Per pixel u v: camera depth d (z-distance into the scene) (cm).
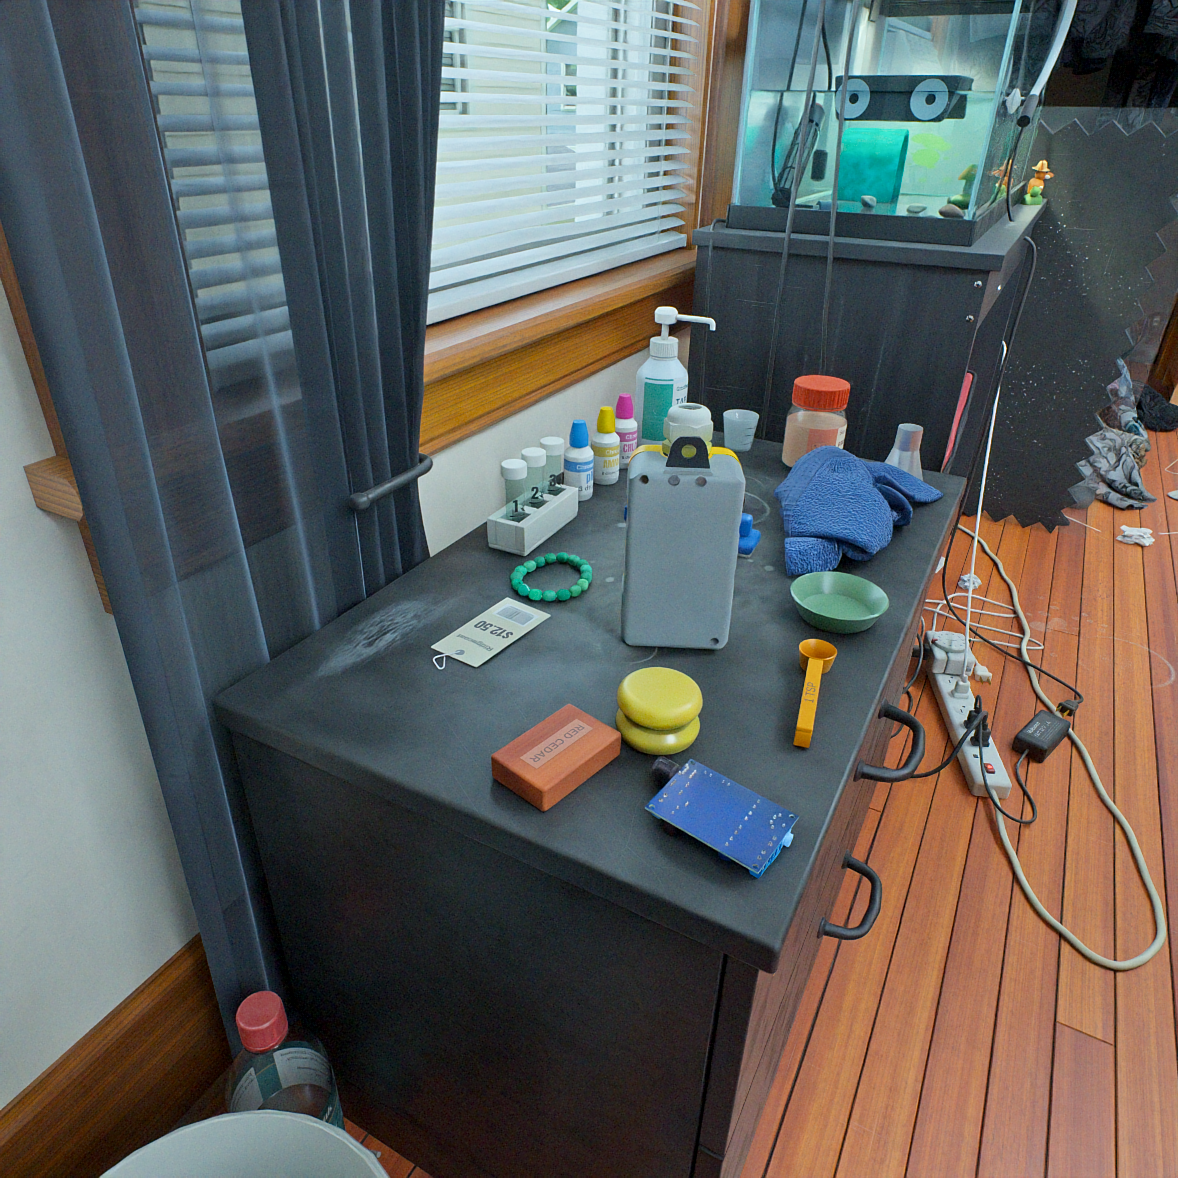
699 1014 47.6
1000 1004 93.0
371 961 64.6
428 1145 74.5
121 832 67.3
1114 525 201.7
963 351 105.5
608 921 48.0
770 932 41.7
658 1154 56.3
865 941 99.8
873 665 61.9
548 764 49.4
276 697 57.5
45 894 62.7
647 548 59.2
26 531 54.7
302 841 61.6
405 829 54.2
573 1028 54.7
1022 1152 79.9
